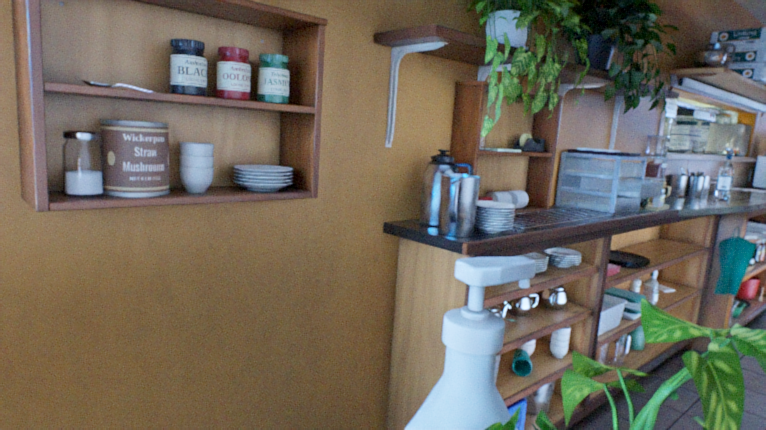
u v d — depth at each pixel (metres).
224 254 1.323
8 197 0.994
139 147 1.010
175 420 1.306
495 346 0.275
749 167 4.834
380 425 1.849
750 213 3.145
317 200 1.495
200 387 1.338
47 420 1.105
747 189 4.344
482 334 0.271
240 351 1.402
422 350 1.688
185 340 1.289
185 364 1.299
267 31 1.293
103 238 1.121
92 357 1.146
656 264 2.662
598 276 2.157
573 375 0.193
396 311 1.771
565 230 1.810
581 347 2.239
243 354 1.410
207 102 1.057
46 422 1.104
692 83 3.275
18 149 0.992
